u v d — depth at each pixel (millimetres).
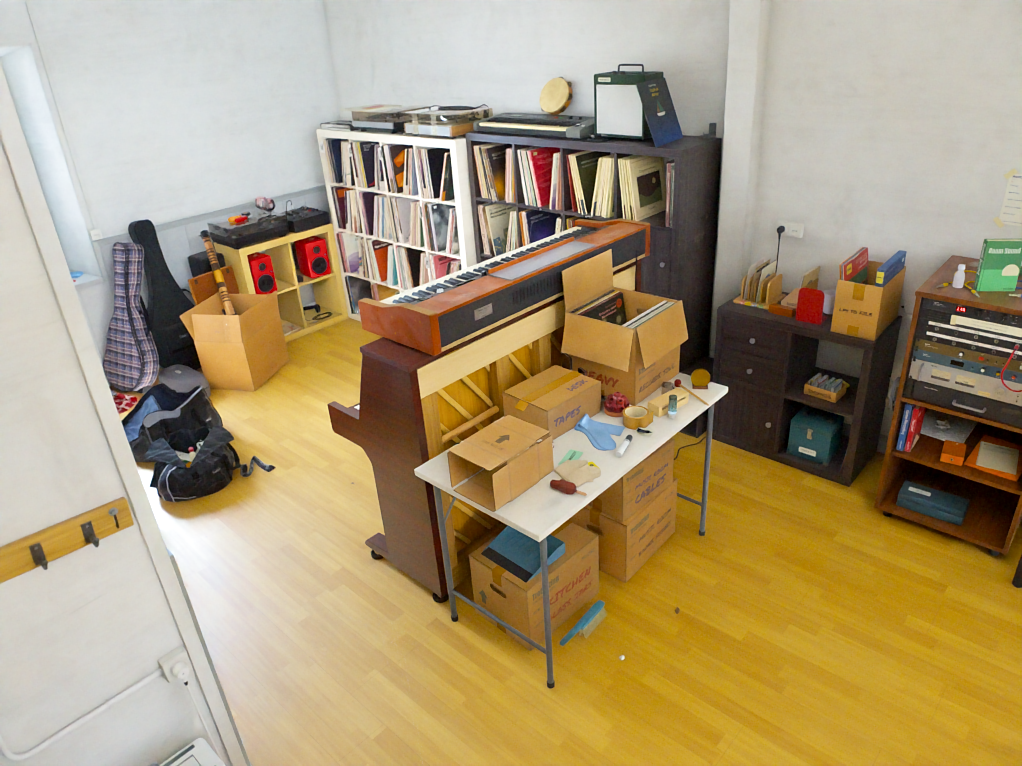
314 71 5526
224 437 3875
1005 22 2706
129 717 1789
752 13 3239
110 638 1698
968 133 2931
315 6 5387
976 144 2926
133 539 1679
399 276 5204
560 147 3880
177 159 4944
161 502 3690
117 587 1679
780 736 2303
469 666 2641
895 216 3249
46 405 1462
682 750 2284
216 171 5170
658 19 3670
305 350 5335
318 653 2735
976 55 2811
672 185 3524
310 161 5708
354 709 2498
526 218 4272
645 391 2849
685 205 3554
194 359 5049
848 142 3269
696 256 3774
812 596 2843
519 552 2740
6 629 1512
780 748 2265
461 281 2834
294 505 3604
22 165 1310
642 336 2698
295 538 3369
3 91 1258
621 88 3637
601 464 2471
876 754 2220
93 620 1655
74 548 1556
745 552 3099
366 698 2538
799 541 3139
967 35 2806
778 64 3351
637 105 3611
